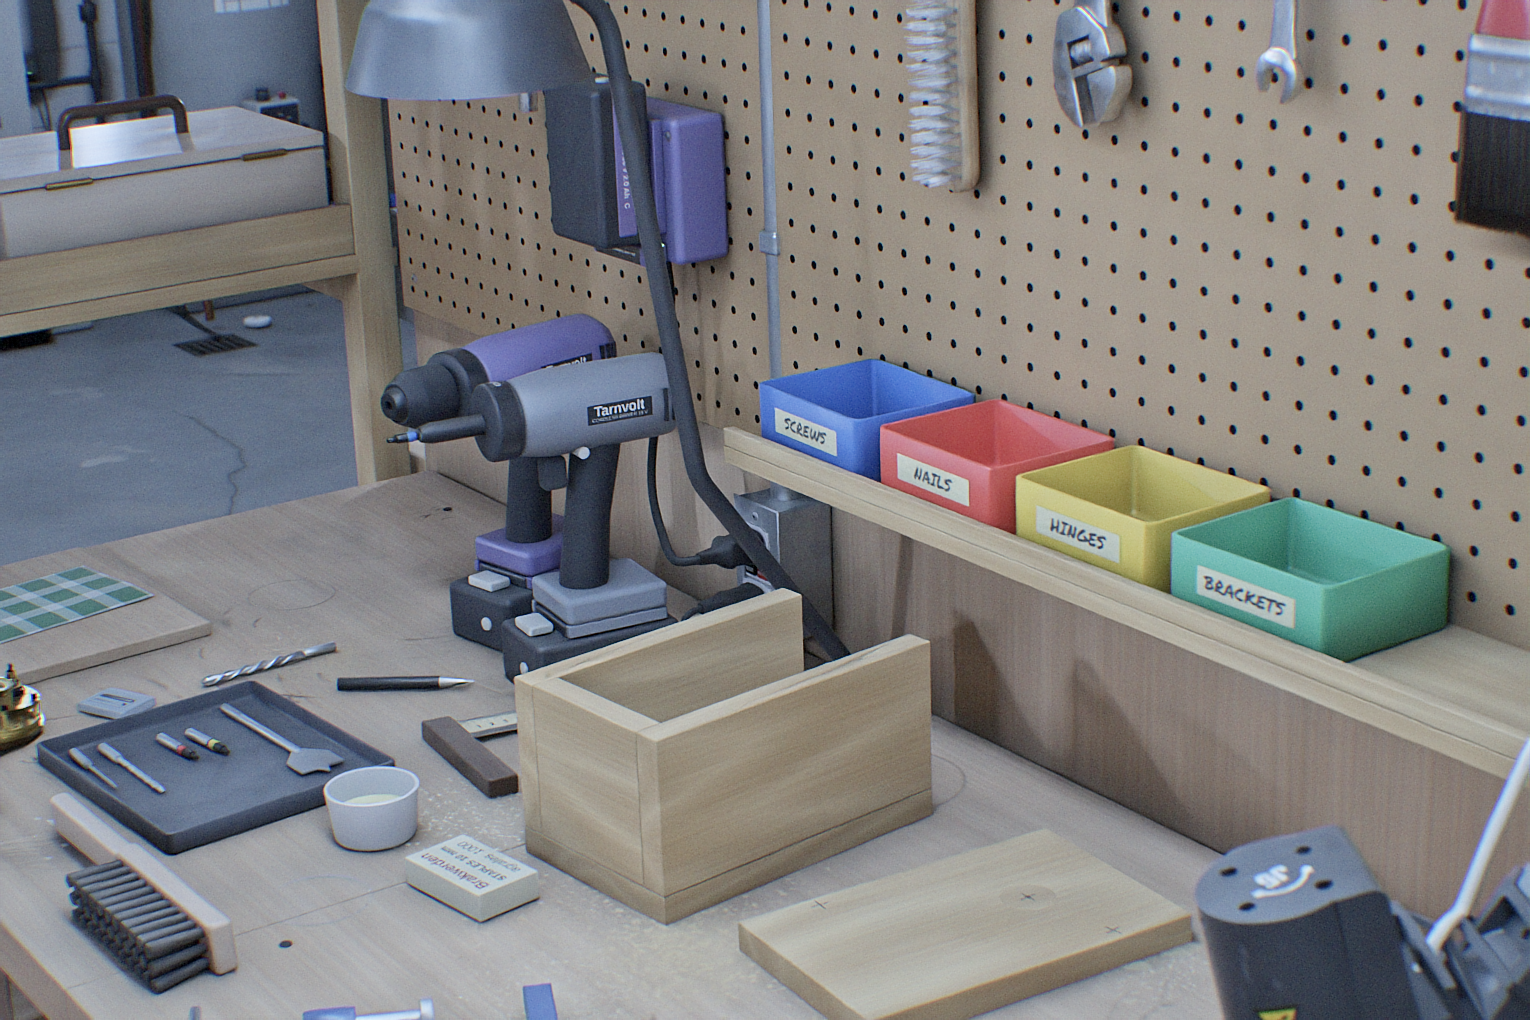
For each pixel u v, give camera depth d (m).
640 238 1.718
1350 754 1.539
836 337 1.832
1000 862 1.600
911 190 1.727
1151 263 1.552
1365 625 1.367
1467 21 1.323
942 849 1.663
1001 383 1.692
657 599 1.926
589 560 1.911
